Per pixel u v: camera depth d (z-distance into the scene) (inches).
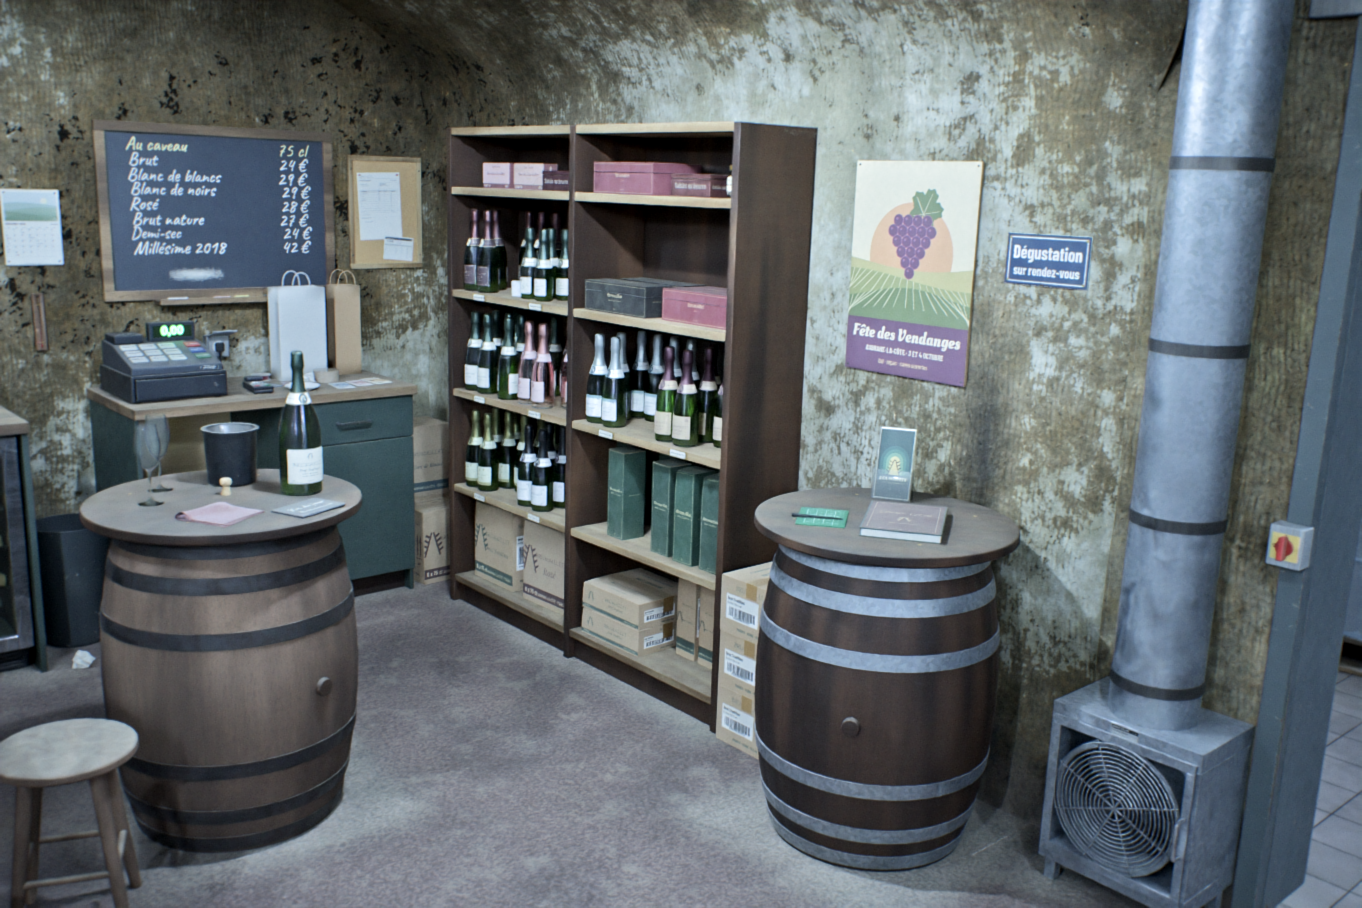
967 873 130.70
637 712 167.71
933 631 123.20
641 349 179.91
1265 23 104.65
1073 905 125.46
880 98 145.89
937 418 145.23
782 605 129.47
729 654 156.84
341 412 198.75
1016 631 140.39
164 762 125.19
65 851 129.05
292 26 204.60
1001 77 132.90
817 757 127.23
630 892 125.09
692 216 172.12
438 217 224.12
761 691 133.44
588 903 122.95
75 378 191.96
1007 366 137.21
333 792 137.15
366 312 222.42
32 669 175.16
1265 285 114.94
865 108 147.83
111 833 112.53
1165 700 118.00
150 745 125.13
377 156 217.61
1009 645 141.34
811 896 125.46
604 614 179.34
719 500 155.65
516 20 183.05
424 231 227.27
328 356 215.68
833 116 151.57
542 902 122.83
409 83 219.55
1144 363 124.95
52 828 133.40
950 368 142.40
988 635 127.97
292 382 132.26
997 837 138.25
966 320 139.95
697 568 164.27
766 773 135.40
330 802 136.91
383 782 146.00
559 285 184.89
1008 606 140.77
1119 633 121.06
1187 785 114.97
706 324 157.27
